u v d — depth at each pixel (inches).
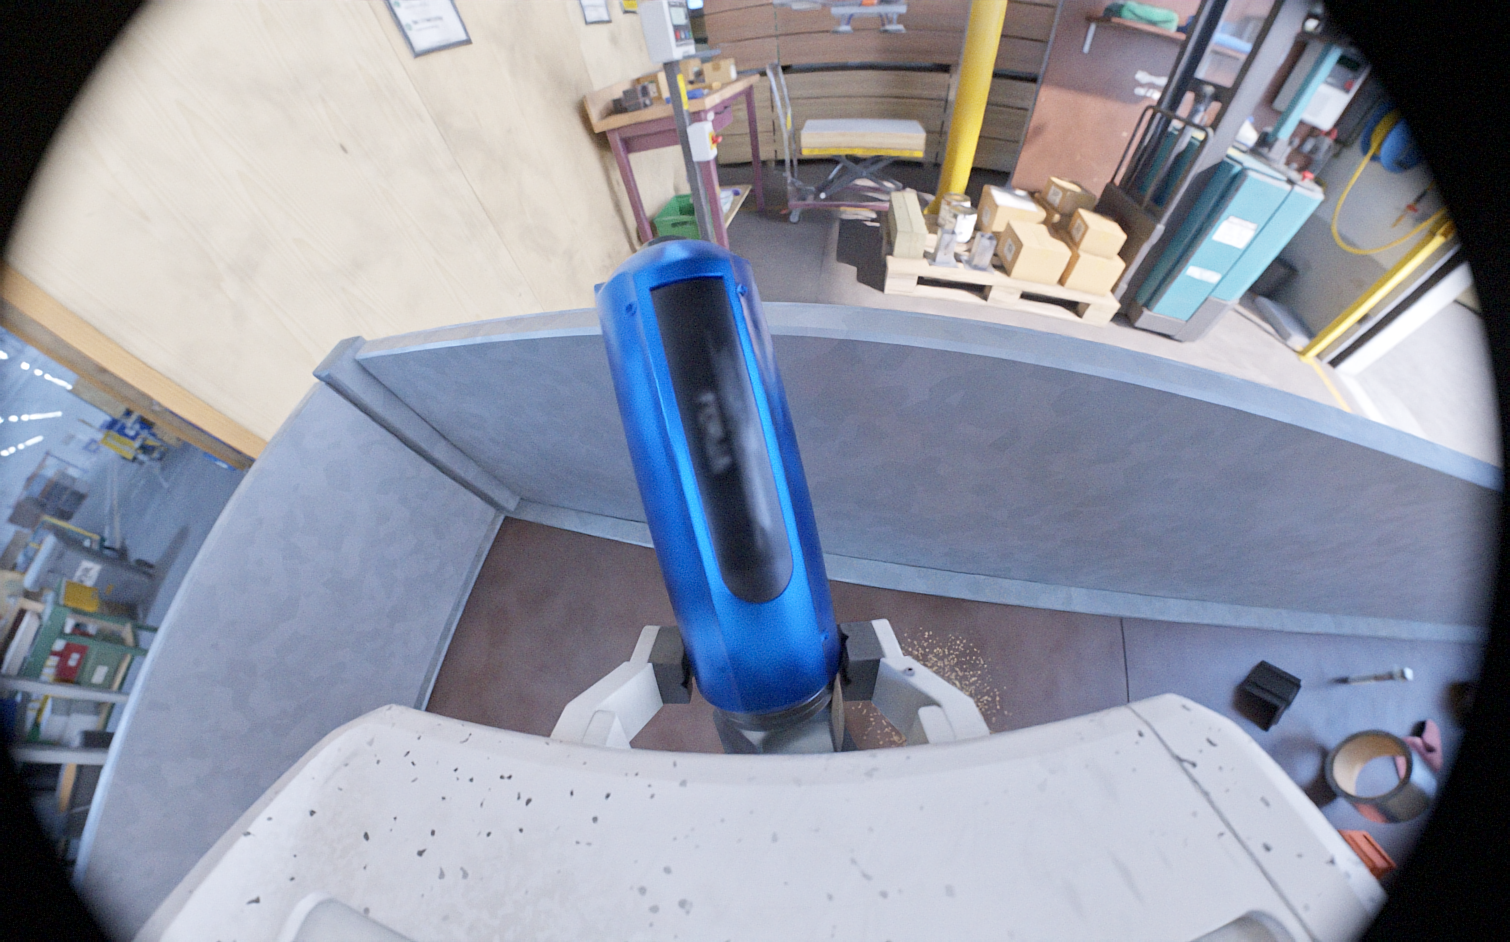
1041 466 7.49
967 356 5.66
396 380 10.76
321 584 10.29
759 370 2.92
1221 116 22.79
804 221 85.75
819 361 6.73
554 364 8.49
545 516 19.06
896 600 14.56
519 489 18.42
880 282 67.30
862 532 13.20
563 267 54.36
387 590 13.10
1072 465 7.11
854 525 12.82
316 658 9.96
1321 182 32.69
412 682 14.24
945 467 8.59
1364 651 7.41
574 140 47.72
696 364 2.74
